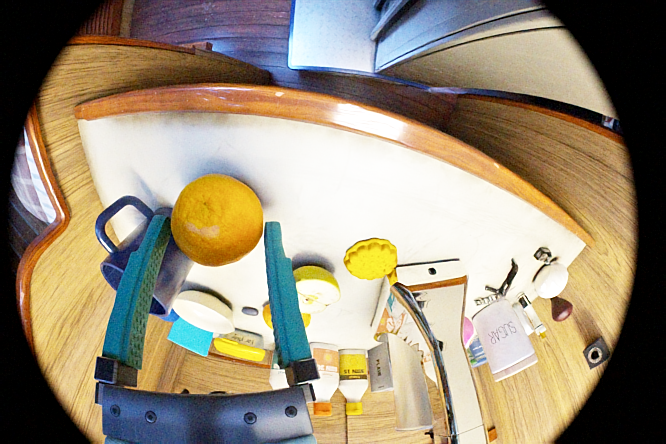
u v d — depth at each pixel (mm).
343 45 527
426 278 190
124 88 140
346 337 348
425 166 139
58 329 79
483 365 413
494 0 65
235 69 424
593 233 179
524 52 93
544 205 113
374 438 281
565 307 188
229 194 111
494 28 89
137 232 127
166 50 176
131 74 139
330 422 315
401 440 274
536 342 272
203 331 348
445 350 141
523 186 105
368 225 176
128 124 109
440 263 201
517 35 74
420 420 128
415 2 204
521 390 247
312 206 165
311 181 151
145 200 160
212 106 84
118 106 73
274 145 133
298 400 55
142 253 81
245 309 275
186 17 466
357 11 435
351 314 284
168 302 128
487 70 203
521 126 395
